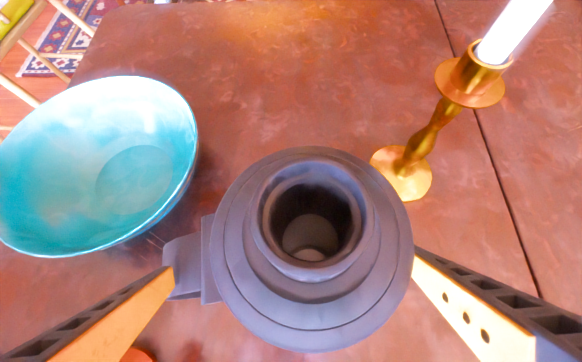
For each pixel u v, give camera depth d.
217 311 0.294
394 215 0.088
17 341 0.286
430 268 0.082
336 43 0.476
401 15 0.505
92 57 0.477
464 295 0.065
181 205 0.349
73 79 0.455
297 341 0.075
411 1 0.522
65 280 0.312
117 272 0.315
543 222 0.327
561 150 0.369
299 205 0.100
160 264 0.317
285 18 0.510
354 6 0.520
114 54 0.479
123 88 0.355
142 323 0.081
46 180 0.330
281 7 0.525
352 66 0.450
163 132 0.380
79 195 0.346
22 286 0.311
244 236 0.084
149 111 0.374
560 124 0.388
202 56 0.471
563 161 0.362
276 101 0.422
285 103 0.419
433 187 0.351
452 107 0.219
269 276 0.079
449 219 0.332
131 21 0.519
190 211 0.345
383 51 0.464
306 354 0.274
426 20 0.496
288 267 0.062
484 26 0.485
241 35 0.492
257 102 0.422
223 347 0.279
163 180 0.359
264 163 0.099
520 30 0.153
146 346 0.281
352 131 0.393
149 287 0.086
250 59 0.464
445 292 0.074
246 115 0.411
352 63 0.453
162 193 0.351
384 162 0.353
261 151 0.382
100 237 0.301
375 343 0.277
